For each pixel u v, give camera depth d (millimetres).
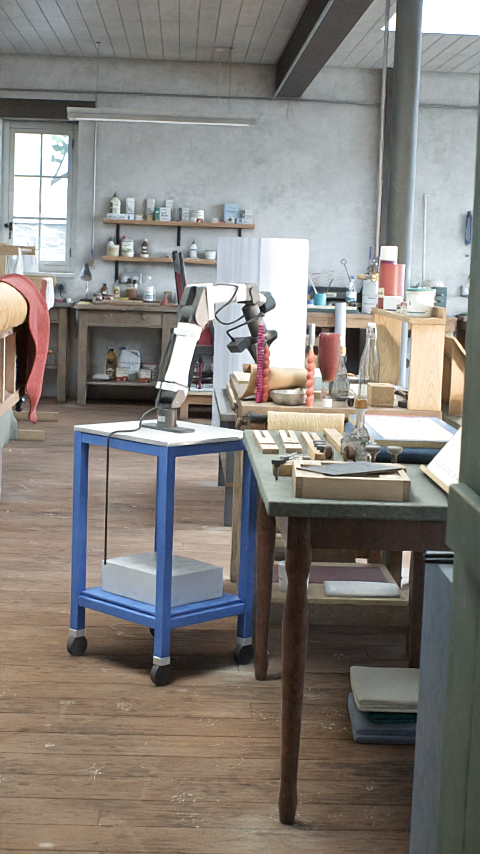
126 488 7993
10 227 12796
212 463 9068
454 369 4887
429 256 12758
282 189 12633
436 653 2076
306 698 4301
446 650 2001
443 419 4919
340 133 12592
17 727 3942
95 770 3638
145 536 6665
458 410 4905
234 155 12579
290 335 9565
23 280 7439
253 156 12587
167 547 4317
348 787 3584
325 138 12592
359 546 3266
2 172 12782
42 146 12774
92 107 12479
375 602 4745
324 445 3685
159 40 11323
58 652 4694
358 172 12641
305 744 3892
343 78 12533
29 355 7387
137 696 4260
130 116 11559
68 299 12420
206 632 5014
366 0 7687
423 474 3650
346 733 3994
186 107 12511
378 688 3992
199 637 4945
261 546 4405
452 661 1805
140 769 3657
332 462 3459
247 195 12627
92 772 3623
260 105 12534
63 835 3223
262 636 4445
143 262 12664
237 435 4482
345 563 5296
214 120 11581
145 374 12219
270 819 3361
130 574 4538
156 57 12324
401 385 5886
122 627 5039
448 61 11893
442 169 12666
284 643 3283
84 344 12066
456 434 3630
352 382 5401
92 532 6715
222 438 4434
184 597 4490
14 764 3657
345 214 12682
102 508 7347
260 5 9564
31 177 12808
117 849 3158
